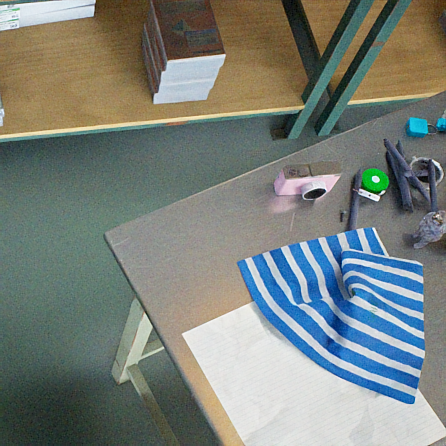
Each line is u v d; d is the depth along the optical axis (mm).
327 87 2236
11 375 1992
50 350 2023
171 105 2163
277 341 1191
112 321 2059
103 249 2157
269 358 1179
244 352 1183
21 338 2038
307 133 2333
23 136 2151
